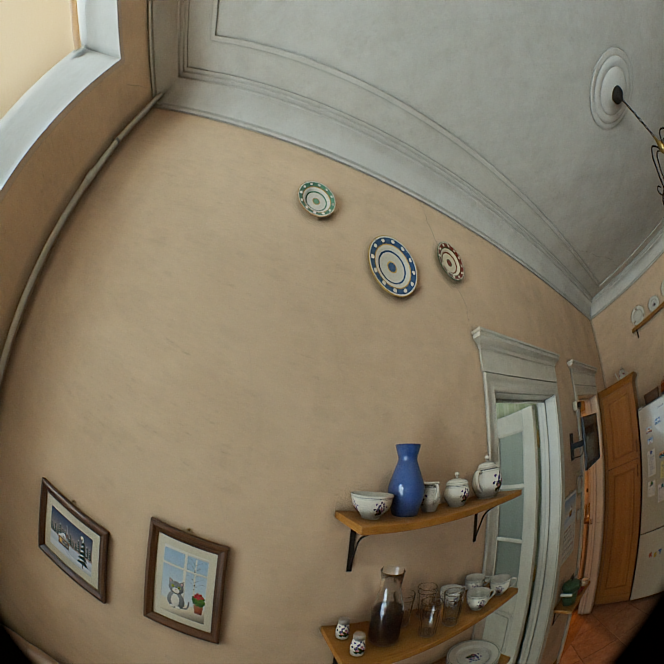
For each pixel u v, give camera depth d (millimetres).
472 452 809
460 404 899
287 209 1073
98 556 277
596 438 828
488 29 777
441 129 1234
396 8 847
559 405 1084
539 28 642
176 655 209
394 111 1238
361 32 965
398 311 1014
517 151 1184
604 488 848
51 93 459
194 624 299
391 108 1229
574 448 941
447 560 572
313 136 1320
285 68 1143
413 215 1350
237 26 975
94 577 229
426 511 574
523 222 1547
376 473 694
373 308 981
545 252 1667
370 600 472
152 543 383
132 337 638
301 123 1303
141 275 734
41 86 427
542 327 1389
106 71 653
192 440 582
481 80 977
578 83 708
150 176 924
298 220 1064
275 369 762
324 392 776
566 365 1332
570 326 1635
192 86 1169
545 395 1093
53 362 468
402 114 1241
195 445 579
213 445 598
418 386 884
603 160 909
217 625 318
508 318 1264
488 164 1303
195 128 1145
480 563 568
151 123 1073
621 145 744
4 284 340
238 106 1238
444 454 779
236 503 542
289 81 1196
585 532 922
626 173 837
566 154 1044
